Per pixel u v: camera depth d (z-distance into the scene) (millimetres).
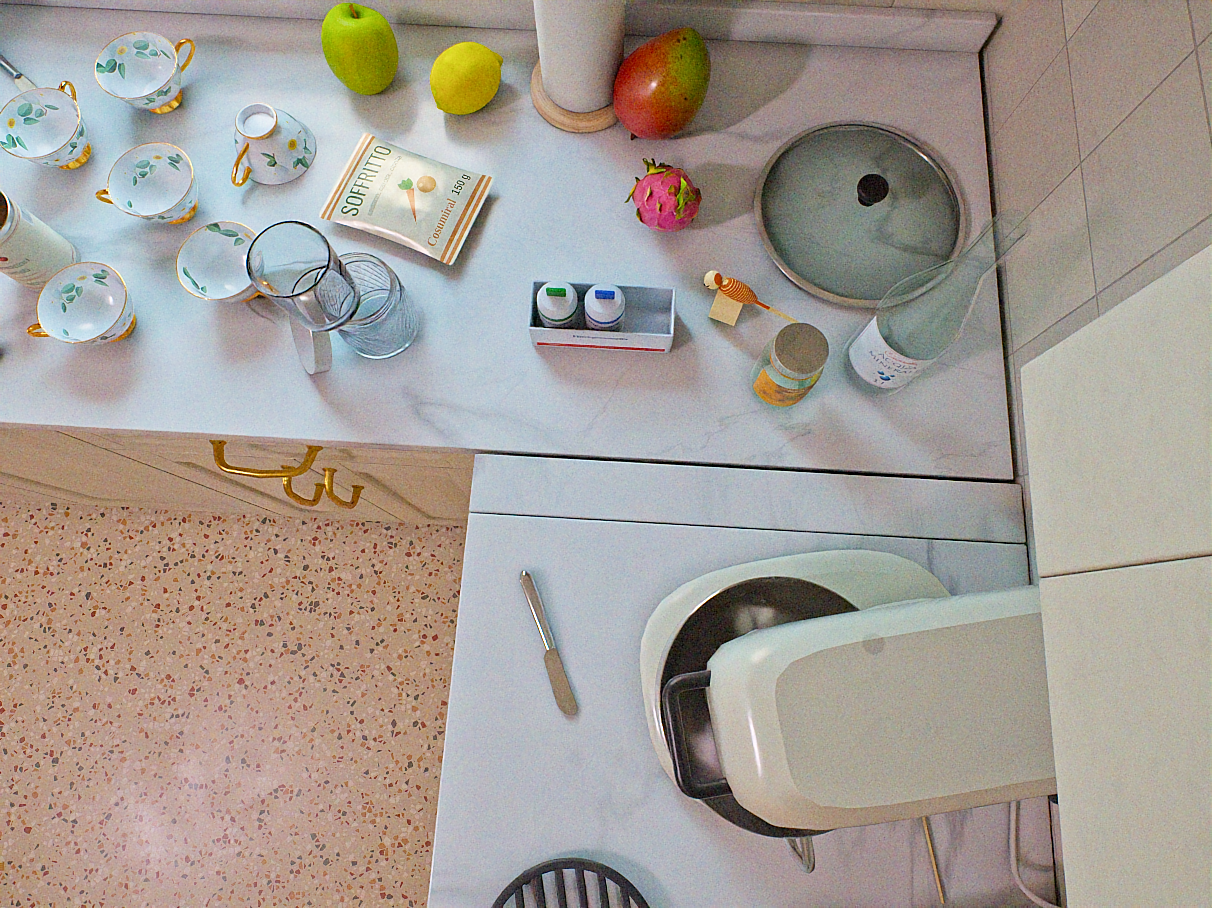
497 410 834
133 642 1638
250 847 1535
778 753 421
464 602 781
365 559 1686
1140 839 176
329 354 788
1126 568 186
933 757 419
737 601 694
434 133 925
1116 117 694
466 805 731
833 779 416
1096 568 197
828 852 722
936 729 423
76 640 1638
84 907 1506
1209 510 160
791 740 421
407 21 961
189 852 1533
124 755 1579
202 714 1601
